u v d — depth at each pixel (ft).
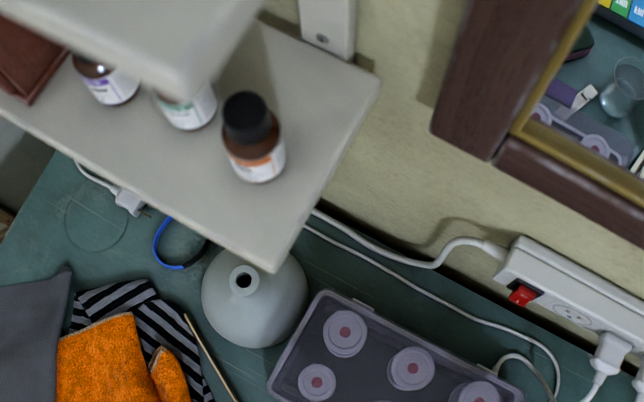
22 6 0.534
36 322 2.409
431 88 1.347
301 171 1.273
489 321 2.383
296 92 1.316
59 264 2.486
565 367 2.325
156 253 2.469
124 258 2.485
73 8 0.522
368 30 1.268
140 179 1.280
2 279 2.476
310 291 2.434
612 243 1.523
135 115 1.315
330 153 1.281
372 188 2.139
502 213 1.745
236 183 1.271
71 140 1.307
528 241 1.770
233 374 2.363
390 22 1.200
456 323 2.385
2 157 3.255
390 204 2.191
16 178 3.512
